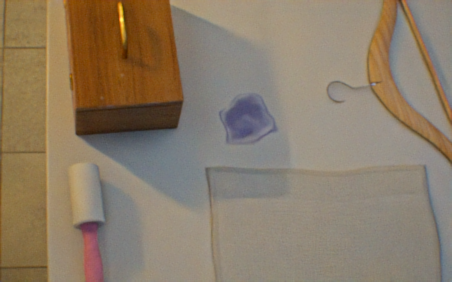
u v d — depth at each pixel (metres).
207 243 1.581
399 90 1.755
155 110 1.577
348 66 1.760
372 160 1.688
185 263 1.561
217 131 1.666
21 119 2.618
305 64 1.748
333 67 1.754
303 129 1.693
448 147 1.708
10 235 2.480
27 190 2.538
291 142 1.679
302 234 1.607
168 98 1.557
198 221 1.594
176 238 1.576
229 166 1.643
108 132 1.630
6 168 2.554
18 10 2.756
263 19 1.774
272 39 1.759
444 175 1.697
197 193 1.614
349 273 1.591
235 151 1.656
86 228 1.522
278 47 1.754
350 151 1.689
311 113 1.708
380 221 1.638
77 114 1.546
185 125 1.662
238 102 1.695
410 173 1.682
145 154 1.629
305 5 1.801
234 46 1.741
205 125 1.668
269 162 1.657
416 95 1.756
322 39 1.775
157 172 1.619
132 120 1.599
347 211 1.637
